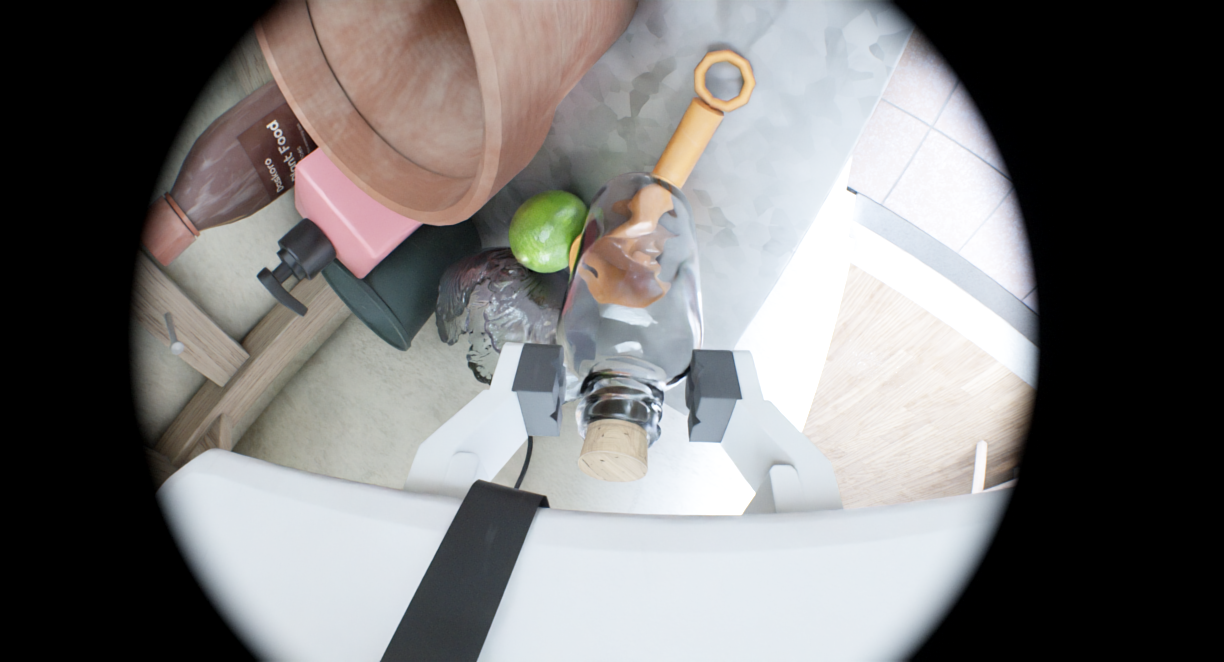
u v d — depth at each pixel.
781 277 0.615
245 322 0.392
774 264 0.228
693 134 0.176
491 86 0.085
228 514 0.058
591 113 0.221
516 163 0.119
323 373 0.501
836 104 0.143
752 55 0.149
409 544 0.057
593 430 0.088
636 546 0.057
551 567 0.055
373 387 0.495
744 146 0.185
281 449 0.443
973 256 0.791
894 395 1.291
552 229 0.247
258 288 0.391
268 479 0.064
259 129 0.211
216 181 0.201
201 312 0.306
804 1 0.119
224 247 0.330
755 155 0.185
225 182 0.207
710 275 0.266
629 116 0.209
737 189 0.207
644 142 0.218
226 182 0.207
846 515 0.057
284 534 0.057
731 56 0.150
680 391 0.400
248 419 0.448
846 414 1.527
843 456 1.739
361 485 0.066
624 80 0.193
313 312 0.431
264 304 0.408
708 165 0.206
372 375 0.504
